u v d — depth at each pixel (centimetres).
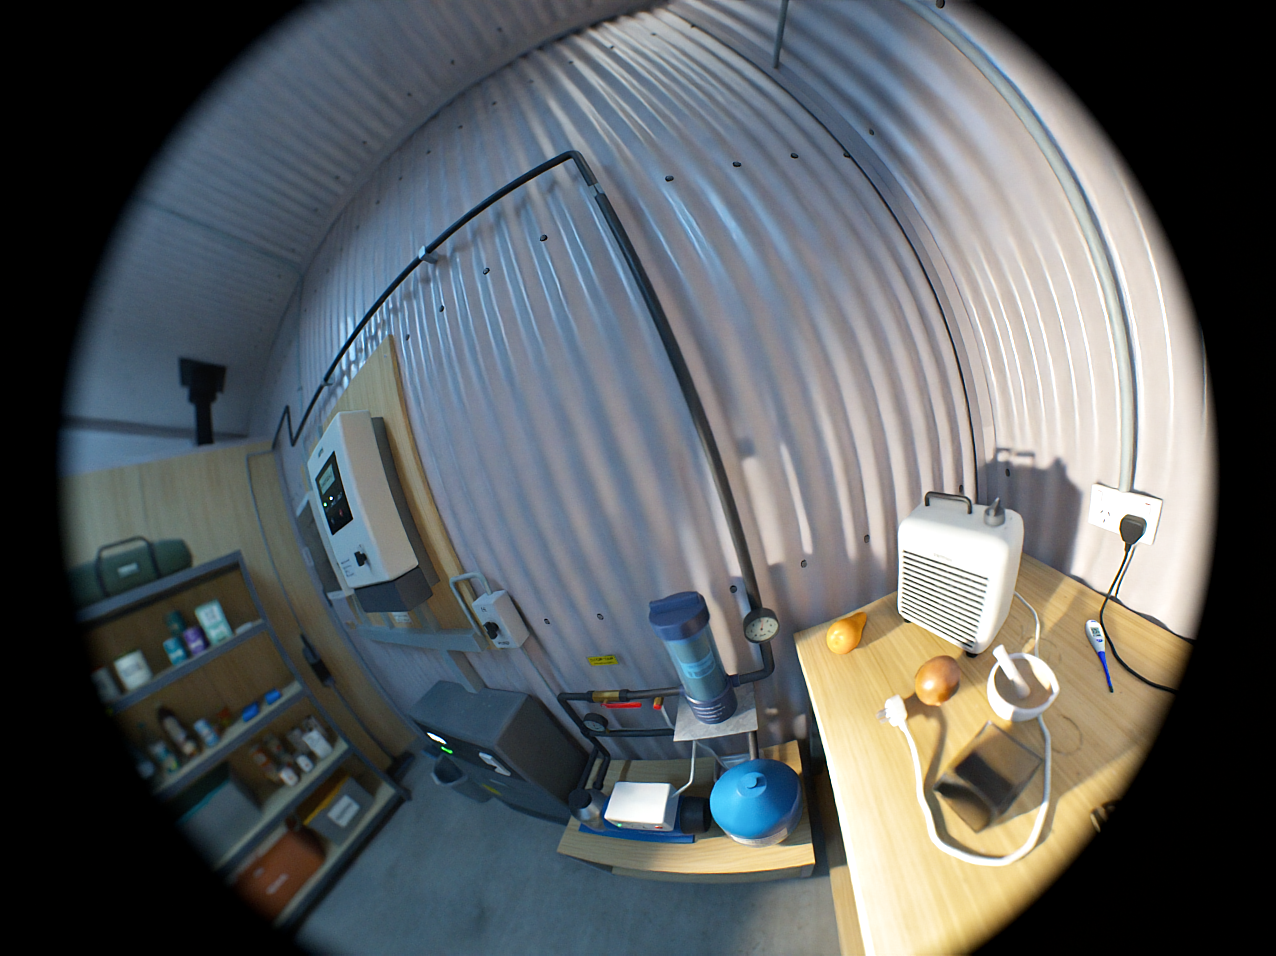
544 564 65.4
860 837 10.1
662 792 43.7
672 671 62.8
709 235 43.8
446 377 61.9
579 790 50.7
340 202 56.5
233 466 68.1
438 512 68.3
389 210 55.6
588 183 40.6
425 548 69.5
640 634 64.1
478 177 49.7
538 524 61.8
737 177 39.6
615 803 42.6
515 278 53.0
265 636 63.7
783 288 43.5
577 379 55.9
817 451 49.4
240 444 73.8
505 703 69.1
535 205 48.5
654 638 61.7
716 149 38.1
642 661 64.4
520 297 53.8
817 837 36.8
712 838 36.7
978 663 19.2
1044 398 17.7
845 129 26.6
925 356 39.0
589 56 31.3
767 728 63.7
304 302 76.3
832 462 48.1
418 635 75.2
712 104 33.4
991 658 17.9
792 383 48.0
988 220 13.9
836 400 46.7
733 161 38.0
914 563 33.2
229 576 53.8
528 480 61.1
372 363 63.5
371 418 61.1
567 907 27.8
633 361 51.7
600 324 52.9
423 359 62.9
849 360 43.4
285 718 50.8
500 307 54.8
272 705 40.4
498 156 47.3
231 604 50.0
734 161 38.0
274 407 100.0
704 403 51.2
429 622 72.3
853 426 46.5
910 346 40.3
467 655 79.2
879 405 44.5
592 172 40.4
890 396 42.5
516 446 60.3
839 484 48.3
